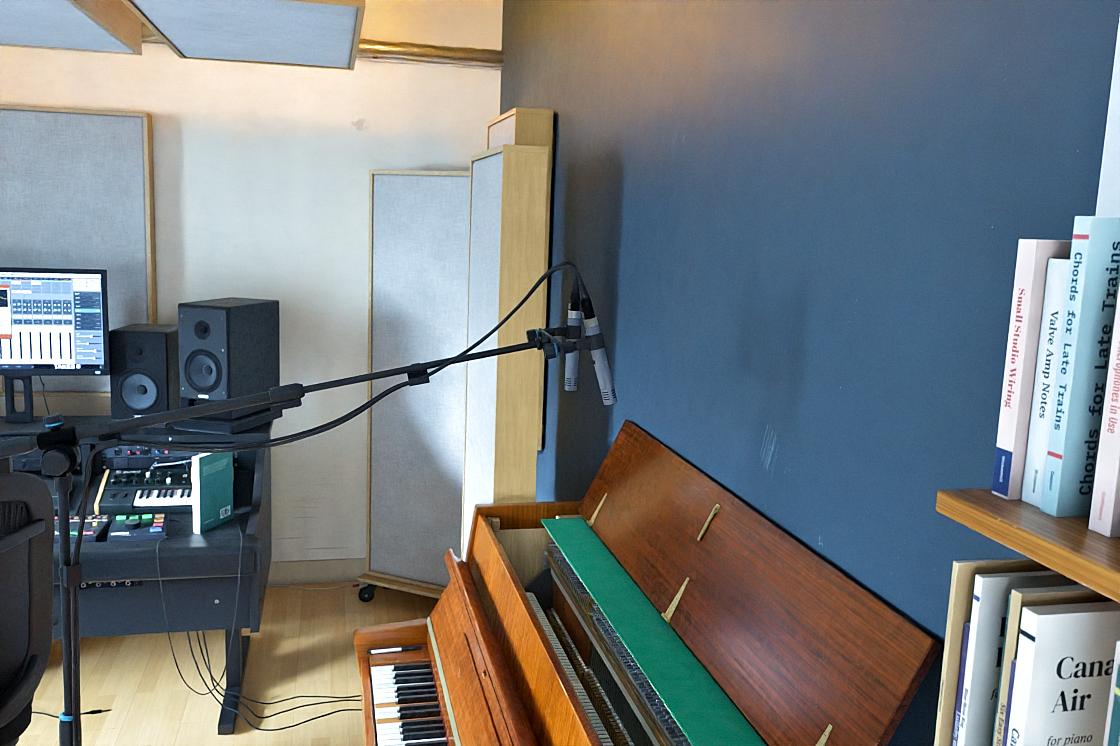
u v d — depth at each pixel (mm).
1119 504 750
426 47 4450
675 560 2005
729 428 1974
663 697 1631
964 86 1245
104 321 3594
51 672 3807
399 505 4508
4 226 4130
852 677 1383
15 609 2458
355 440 4748
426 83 4558
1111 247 771
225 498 3352
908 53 1366
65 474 1605
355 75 4482
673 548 2036
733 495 1927
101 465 3615
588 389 3050
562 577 2371
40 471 3612
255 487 3520
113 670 3842
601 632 2071
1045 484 811
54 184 4148
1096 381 788
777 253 1764
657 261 2410
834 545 1563
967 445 1238
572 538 2417
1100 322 780
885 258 1421
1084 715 787
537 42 3809
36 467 3564
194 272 4459
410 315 4356
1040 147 1112
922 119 1333
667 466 2244
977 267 1219
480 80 4612
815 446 1625
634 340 2590
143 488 3466
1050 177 1096
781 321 1748
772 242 1784
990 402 1195
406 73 4531
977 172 1220
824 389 1596
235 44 3246
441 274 4264
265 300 3890
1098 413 793
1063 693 779
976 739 865
